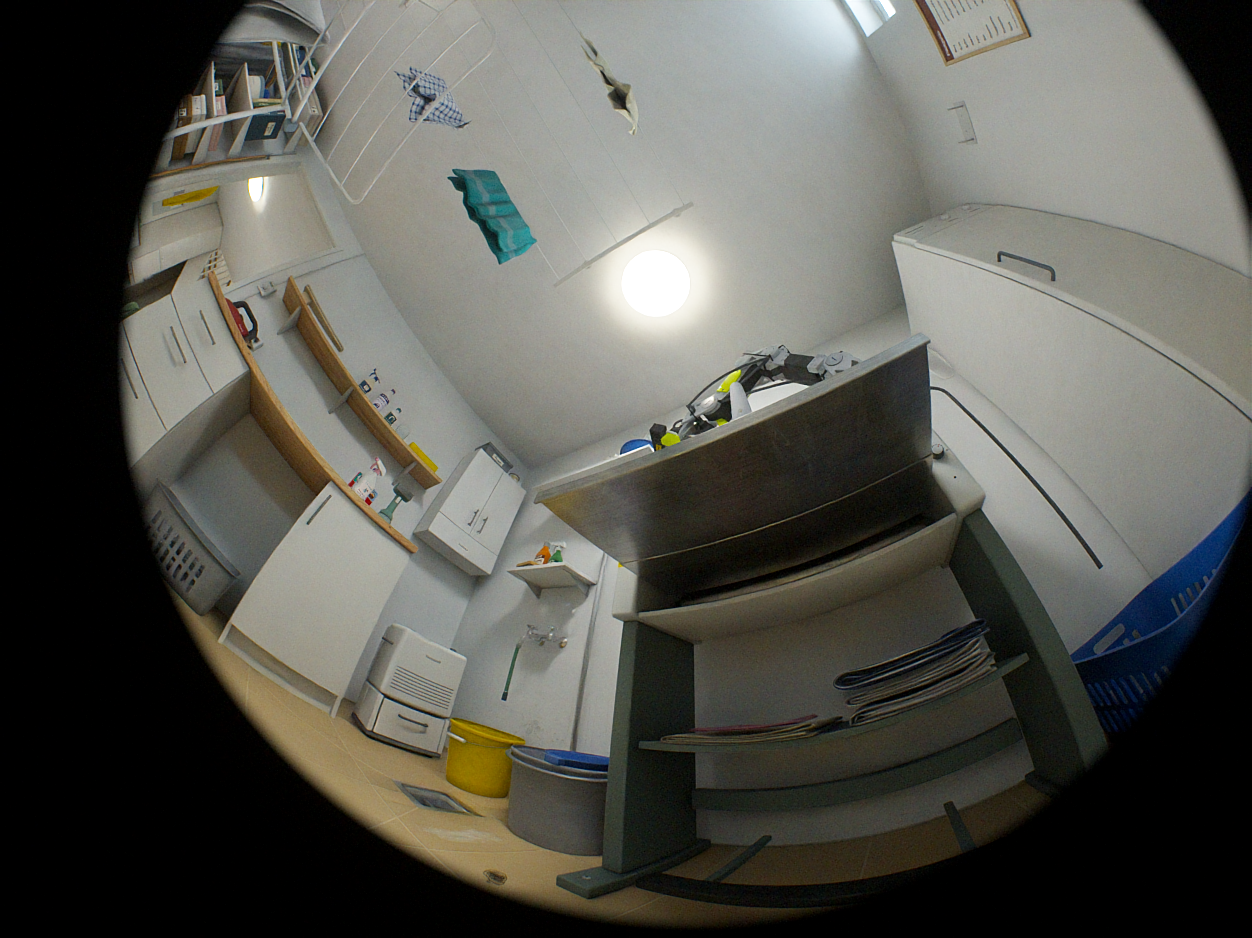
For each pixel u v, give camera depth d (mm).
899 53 957
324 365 1108
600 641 958
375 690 389
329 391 1134
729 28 1121
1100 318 364
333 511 679
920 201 1545
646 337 1976
